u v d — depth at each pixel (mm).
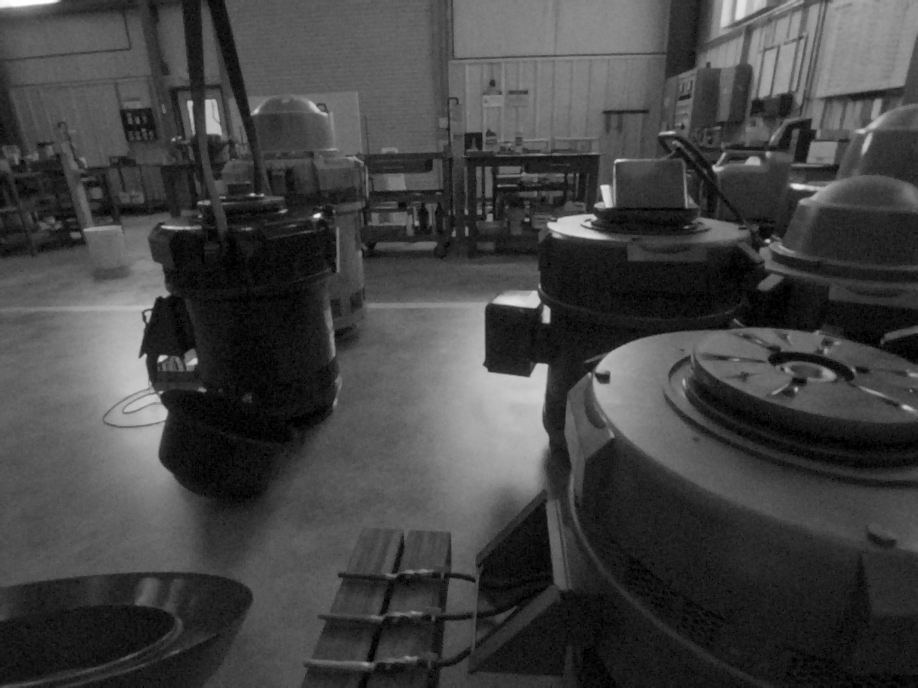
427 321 2748
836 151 3815
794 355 620
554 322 1370
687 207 1172
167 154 8865
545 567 848
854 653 376
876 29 3884
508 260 4181
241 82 1563
